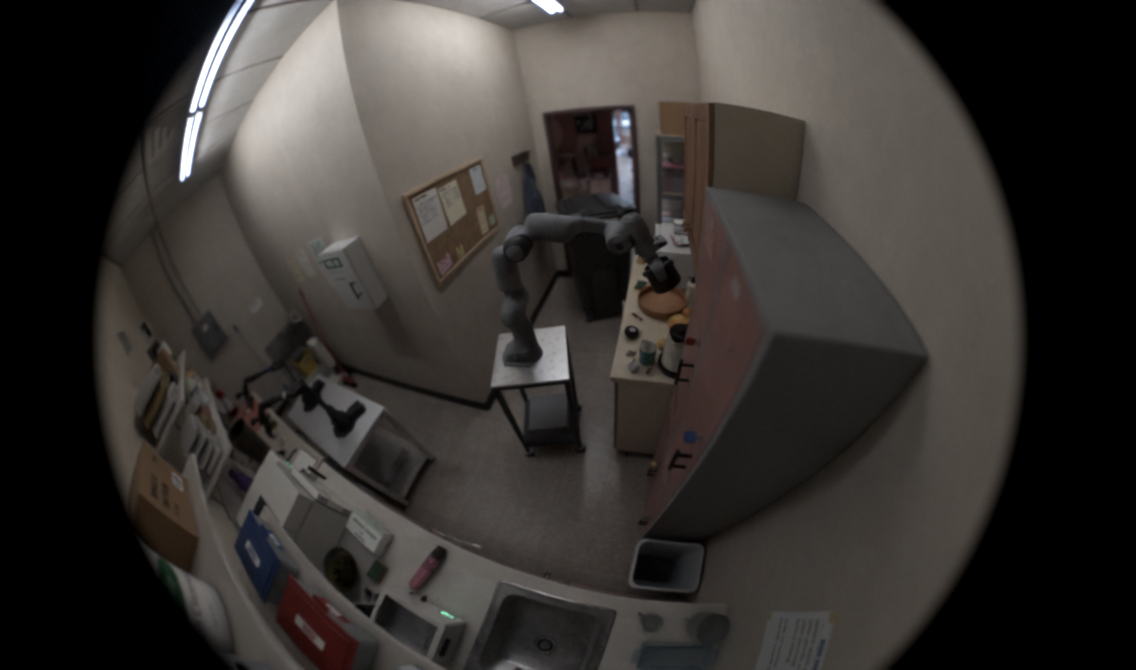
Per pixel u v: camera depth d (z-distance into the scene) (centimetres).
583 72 195.9
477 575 78.1
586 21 153.8
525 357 148.9
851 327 23.6
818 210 49.9
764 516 62.0
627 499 171.3
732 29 64.5
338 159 103.5
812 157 46.7
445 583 75.3
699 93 180.0
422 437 226.9
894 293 25.5
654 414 148.3
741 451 43.0
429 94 120.2
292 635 17.3
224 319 177.8
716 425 43.8
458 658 52.2
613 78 194.0
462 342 198.9
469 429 228.8
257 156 104.7
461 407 246.6
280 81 62.7
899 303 24.2
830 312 26.0
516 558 150.1
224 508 53.8
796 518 45.2
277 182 120.9
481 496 185.0
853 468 31.1
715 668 38.2
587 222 110.9
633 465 188.6
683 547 107.1
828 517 33.4
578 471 191.8
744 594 51.7
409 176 127.9
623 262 260.4
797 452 39.1
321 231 145.2
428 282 159.0
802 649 16.4
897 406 23.0
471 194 182.3
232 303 187.4
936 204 11.2
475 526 168.3
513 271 117.4
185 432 43.7
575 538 156.9
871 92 15.1
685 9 114.2
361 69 72.9
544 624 73.3
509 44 173.9
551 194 301.9
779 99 54.0
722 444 42.8
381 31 68.5
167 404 33.7
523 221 267.1
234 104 51.1
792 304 28.1
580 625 71.8
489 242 216.6
